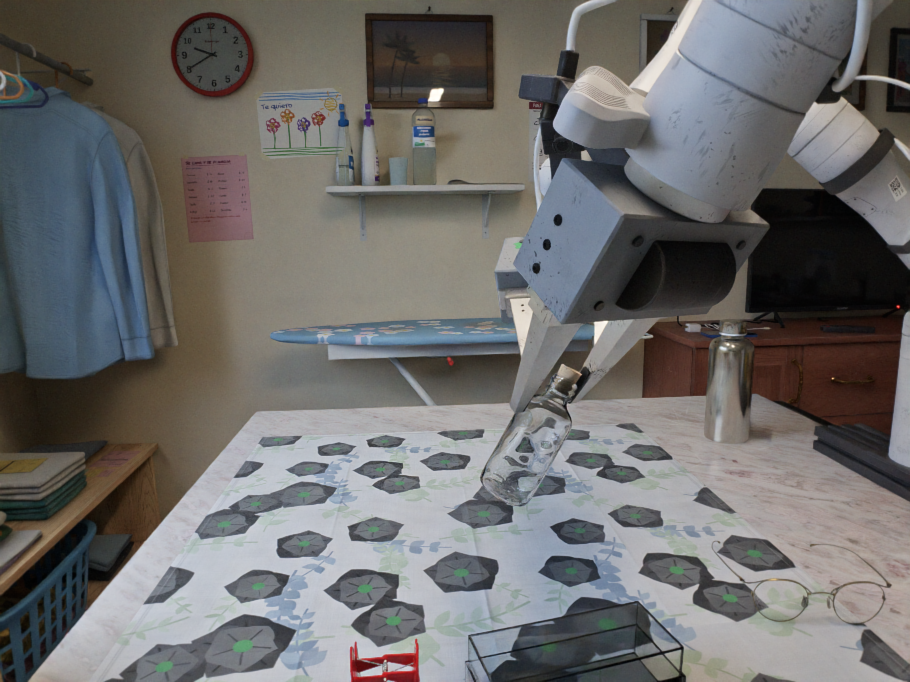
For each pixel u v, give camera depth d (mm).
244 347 2146
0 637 1457
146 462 2115
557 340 371
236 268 2099
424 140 1969
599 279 312
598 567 660
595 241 301
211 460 2202
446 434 1110
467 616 579
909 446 789
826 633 535
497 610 588
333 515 795
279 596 615
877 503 792
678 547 697
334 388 2201
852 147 751
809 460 950
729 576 634
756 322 2193
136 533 2154
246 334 2140
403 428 1152
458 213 2140
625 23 2085
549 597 607
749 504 804
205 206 2055
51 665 509
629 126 301
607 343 413
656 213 301
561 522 766
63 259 1632
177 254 2073
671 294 316
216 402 2169
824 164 776
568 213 315
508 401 2270
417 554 695
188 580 643
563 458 983
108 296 1712
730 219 334
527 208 2159
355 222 2112
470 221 2148
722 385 1022
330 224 2105
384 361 2202
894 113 2228
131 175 1827
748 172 289
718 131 278
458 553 696
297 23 1987
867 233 2126
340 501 837
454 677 497
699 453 994
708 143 282
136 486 2126
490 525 762
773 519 759
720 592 606
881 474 845
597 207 298
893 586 603
